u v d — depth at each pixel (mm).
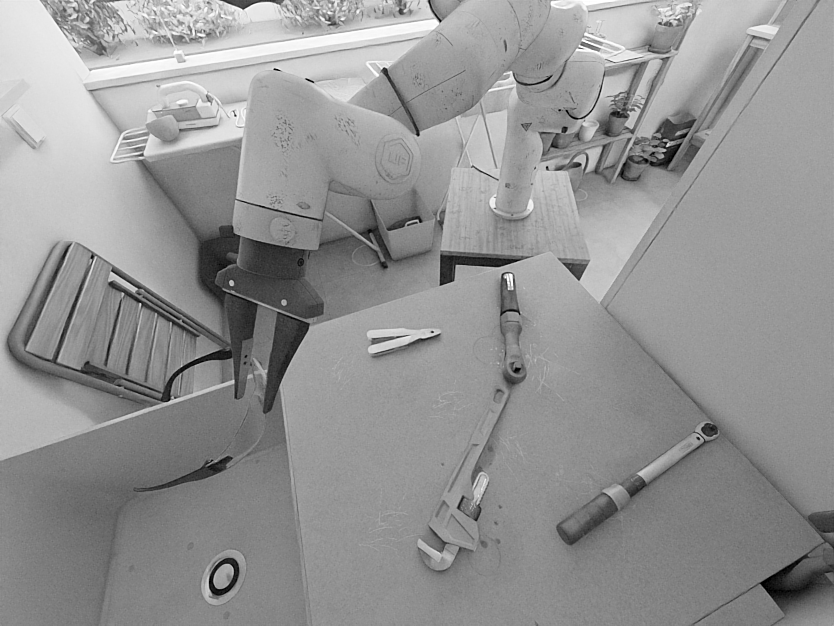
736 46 2164
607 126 2138
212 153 1555
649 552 413
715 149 410
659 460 461
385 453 500
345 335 638
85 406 808
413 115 389
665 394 537
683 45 2019
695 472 466
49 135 976
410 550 425
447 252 851
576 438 501
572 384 555
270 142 250
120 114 1337
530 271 722
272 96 243
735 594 385
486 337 621
